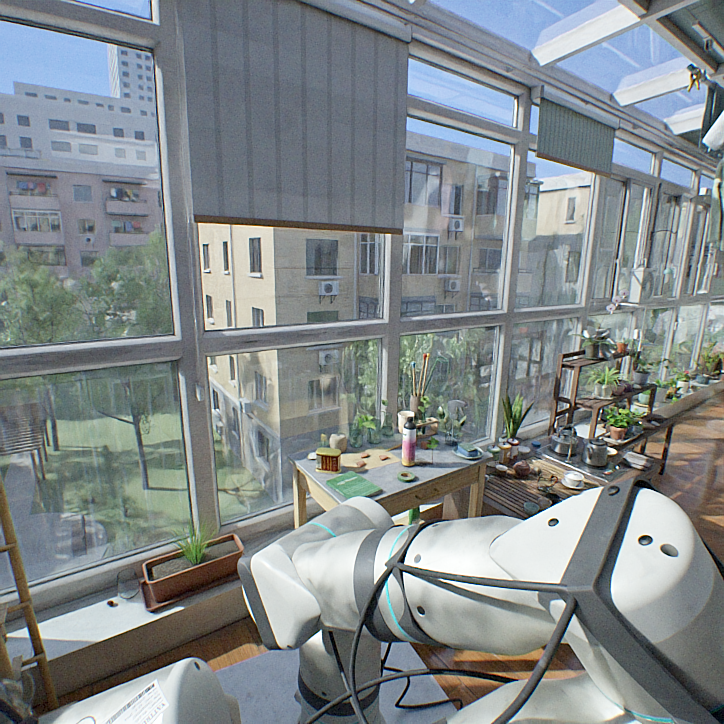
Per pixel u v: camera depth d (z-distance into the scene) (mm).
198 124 1555
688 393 4742
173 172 1604
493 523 332
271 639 489
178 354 1756
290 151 1773
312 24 1715
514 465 2247
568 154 2859
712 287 5246
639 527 230
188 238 1685
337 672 556
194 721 265
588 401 2770
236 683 758
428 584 333
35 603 1625
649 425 2953
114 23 1398
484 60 2299
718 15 2017
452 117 2316
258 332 1942
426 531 376
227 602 1805
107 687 1524
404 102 2042
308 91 1764
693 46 2281
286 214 1821
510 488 2099
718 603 210
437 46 2141
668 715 217
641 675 211
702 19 2056
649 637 205
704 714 198
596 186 3289
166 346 1722
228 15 1532
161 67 1508
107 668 1559
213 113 1575
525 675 1610
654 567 206
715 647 206
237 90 1606
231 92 1596
